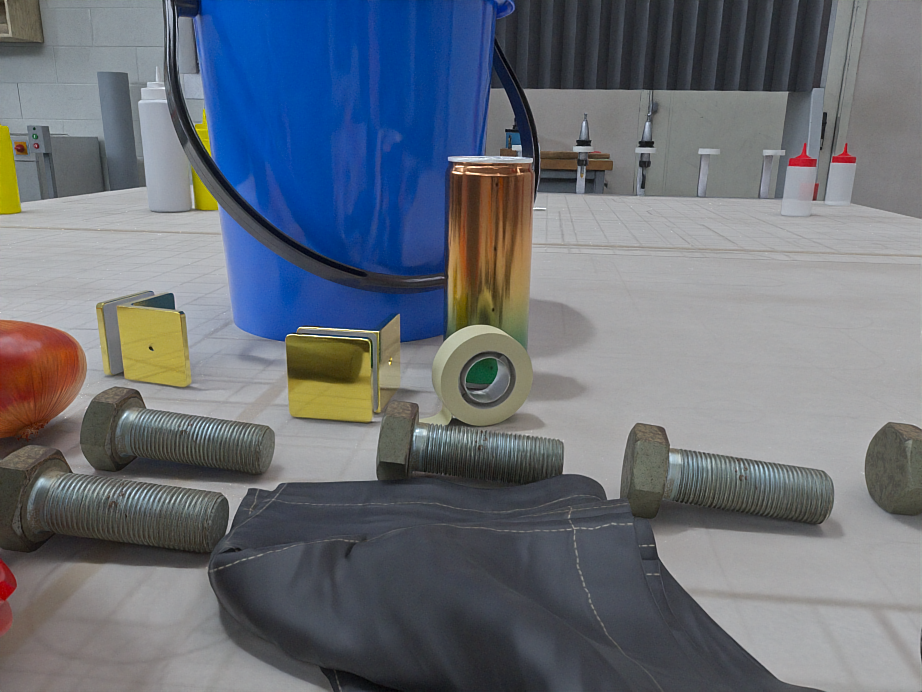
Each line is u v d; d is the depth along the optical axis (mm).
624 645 224
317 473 366
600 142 3848
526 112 677
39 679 226
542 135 3870
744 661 235
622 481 341
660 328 654
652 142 2155
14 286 780
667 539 311
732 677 227
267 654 239
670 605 256
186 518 284
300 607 233
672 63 2448
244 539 272
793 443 412
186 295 752
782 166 2677
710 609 265
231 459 353
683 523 324
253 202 564
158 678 228
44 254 979
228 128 559
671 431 425
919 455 321
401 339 595
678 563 294
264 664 234
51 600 264
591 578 255
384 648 214
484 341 413
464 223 458
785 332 647
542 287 821
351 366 420
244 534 278
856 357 577
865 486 362
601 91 3779
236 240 592
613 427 430
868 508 340
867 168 3741
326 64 515
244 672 231
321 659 221
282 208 554
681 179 3854
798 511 315
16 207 1425
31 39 4162
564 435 417
